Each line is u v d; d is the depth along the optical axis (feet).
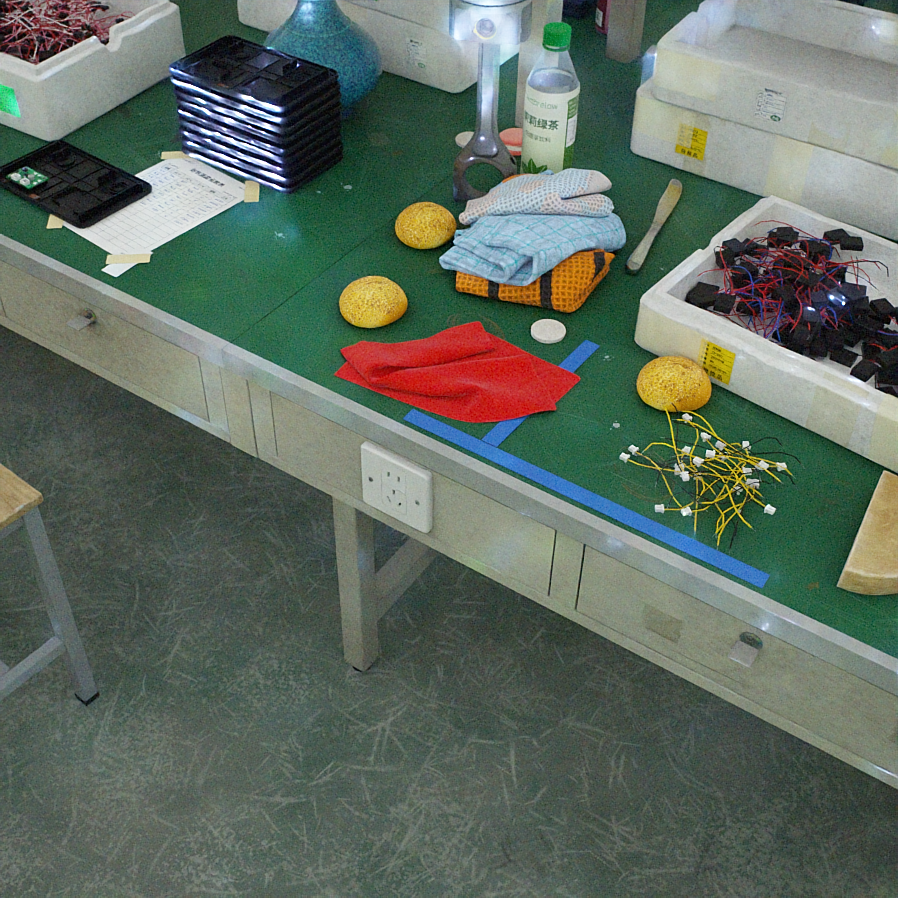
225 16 6.201
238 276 4.541
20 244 4.672
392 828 5.576
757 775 5.803
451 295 4.472
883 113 4.490
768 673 3.573
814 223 4.498
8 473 5.150
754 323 4.160
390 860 5.461
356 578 5.649
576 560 3.785
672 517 3.662
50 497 7.092
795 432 3.948
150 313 4.363
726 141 4.937
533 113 4.689
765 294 4.291
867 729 3.467
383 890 5.357
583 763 5.839
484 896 5.342
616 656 6.306
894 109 4.460
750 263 4.268
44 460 7.317
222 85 4.843
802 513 3.681
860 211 4.778
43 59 5.291
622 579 3.709
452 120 5.437
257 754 5.851
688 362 4.022
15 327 5.036
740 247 4.311
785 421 3.986
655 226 4.778
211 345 4.240
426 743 5.909
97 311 4.578
